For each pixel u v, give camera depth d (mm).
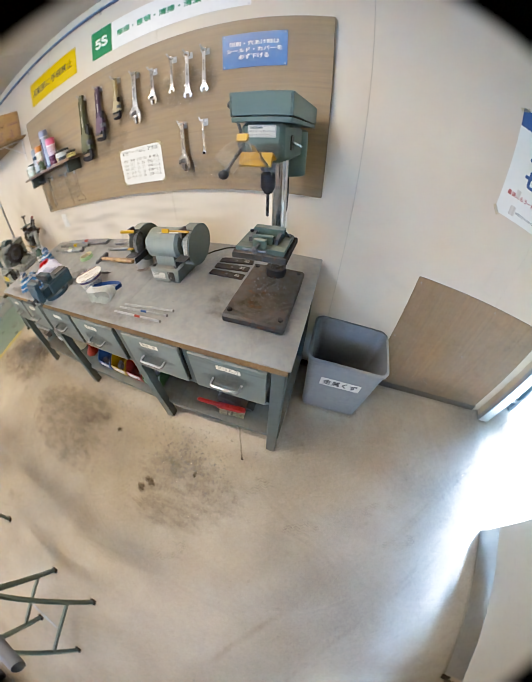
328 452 1377
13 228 1536
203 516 1136
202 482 1259
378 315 1251
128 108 658
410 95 420
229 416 1351
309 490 1237
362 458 1342
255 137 433
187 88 564
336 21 257
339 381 1270
